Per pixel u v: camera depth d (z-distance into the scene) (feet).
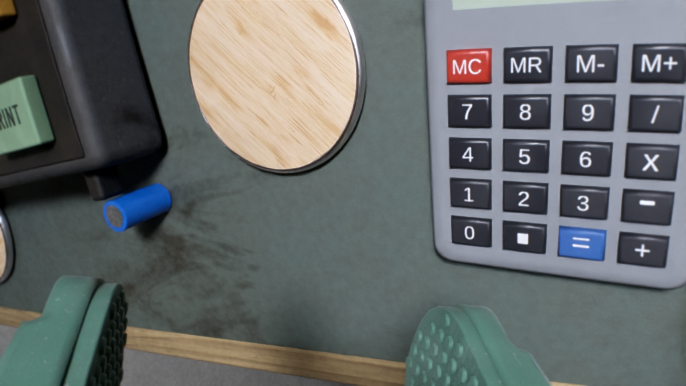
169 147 1.040
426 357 0.408
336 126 0.833
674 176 0.621
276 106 0.871
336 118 0.829
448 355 0.373
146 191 1.039
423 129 0.800
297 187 0.933
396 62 0.788
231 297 1.086
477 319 0.368
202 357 1.179
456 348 0.358
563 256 0.721
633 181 0.650
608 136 0.646
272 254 1.004
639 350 0.754
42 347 0.268
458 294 0.855
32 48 0.872
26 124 0.881
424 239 0.853
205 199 1.038
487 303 0.837
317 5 0.788
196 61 0.916
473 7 0.662
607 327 0.765
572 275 0.725
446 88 0.712
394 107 0.810
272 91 0.866
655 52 0.586
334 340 0.998
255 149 0.915
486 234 0.750
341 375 1.014
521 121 0.676
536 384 0.325
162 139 1.042
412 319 0.908
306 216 0.943
